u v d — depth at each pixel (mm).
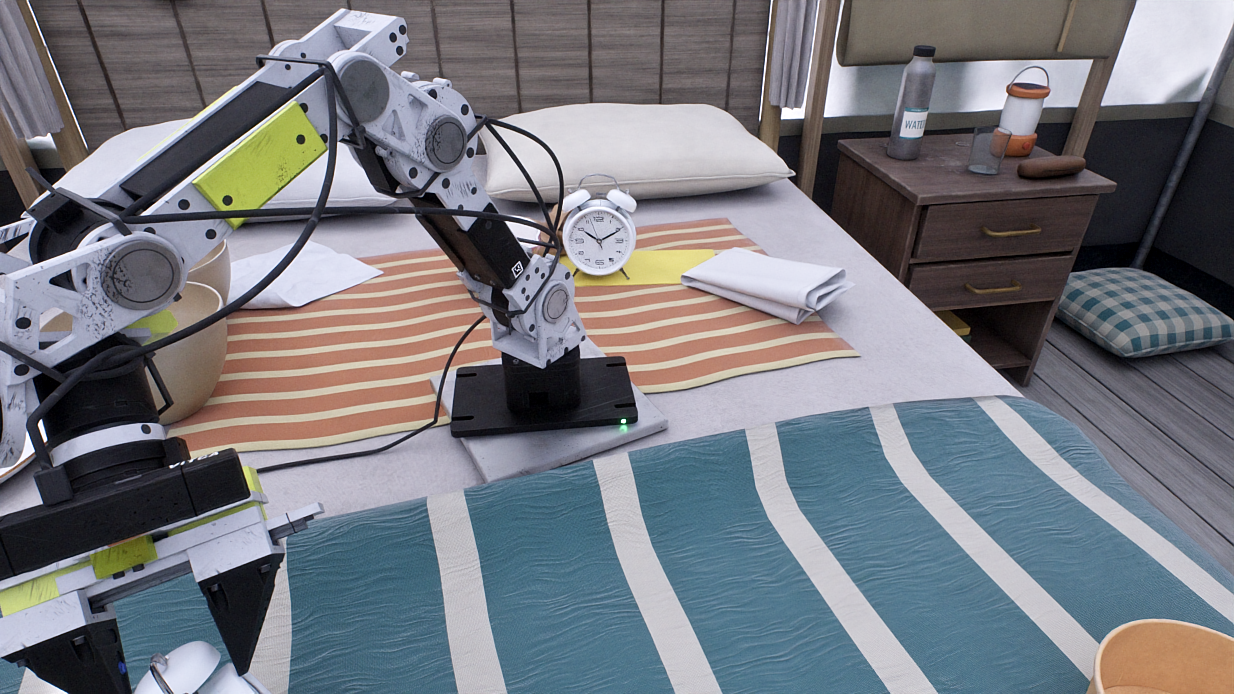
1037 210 1585
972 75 1971
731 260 1137
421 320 1042
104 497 364
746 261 1118
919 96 1616
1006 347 1907
